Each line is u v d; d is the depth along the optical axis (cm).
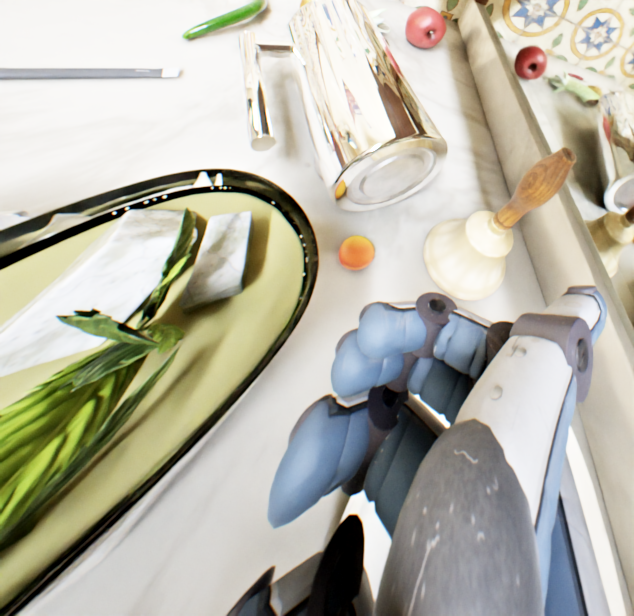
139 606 12.4
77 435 6.7
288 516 5.9
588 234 27.0
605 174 27.5
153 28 28.2
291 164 25.6
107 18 27.0
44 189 17.7
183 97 24.4
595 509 14.5
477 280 24.3
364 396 7.1
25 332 8.0
